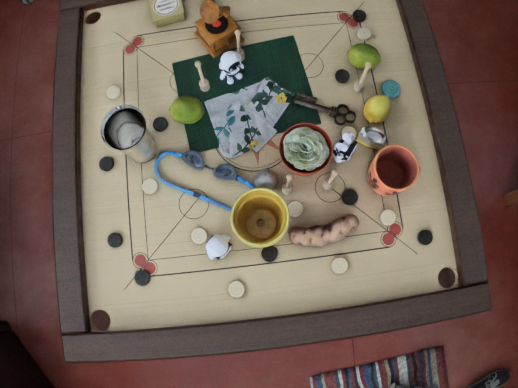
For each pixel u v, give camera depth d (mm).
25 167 1607
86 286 854
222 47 940
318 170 820
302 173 819
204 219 878
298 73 935
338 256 855
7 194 1587
